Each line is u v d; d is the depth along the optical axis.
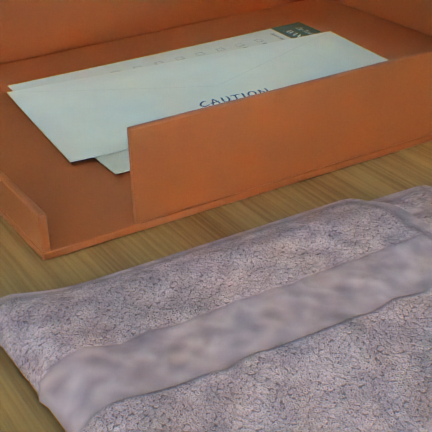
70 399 0.325
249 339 0.350
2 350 0.376
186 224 0.459
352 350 0.343
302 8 0.736
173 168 0.450
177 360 0.340
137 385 0.327
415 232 0.413
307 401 0.319
